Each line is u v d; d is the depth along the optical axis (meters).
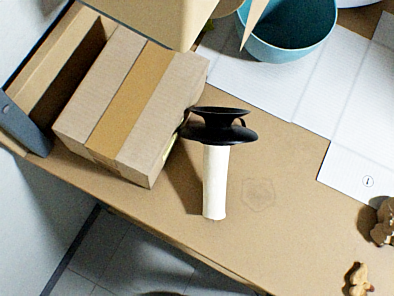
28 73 0.562
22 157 0.680
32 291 1.234
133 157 0.565
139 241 1.493
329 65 0.781
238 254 0.659
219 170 0.618
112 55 0.608
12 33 0.525
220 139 0.563
